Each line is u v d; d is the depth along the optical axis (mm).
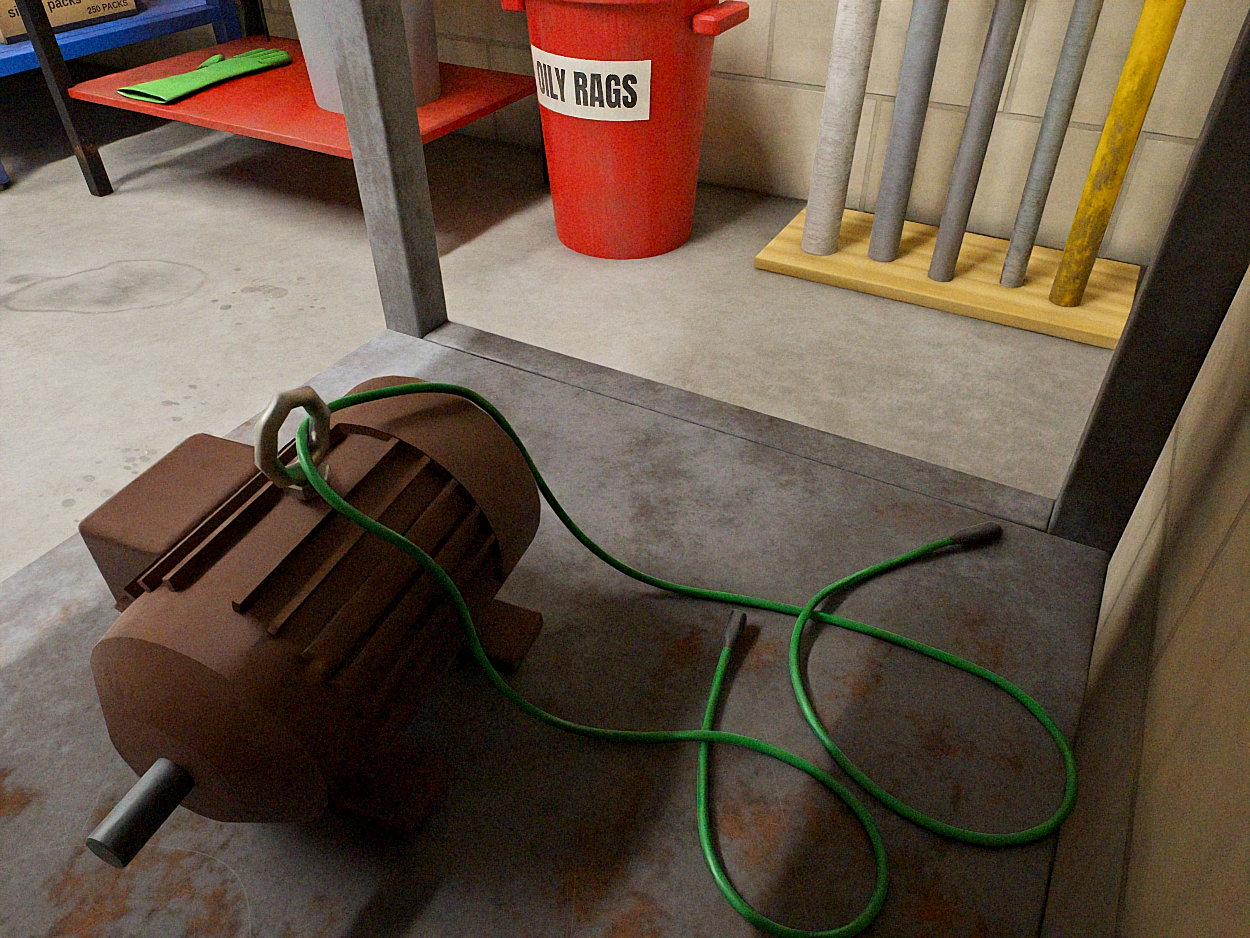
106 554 454
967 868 437
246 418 1121
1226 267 482
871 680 527
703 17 1233
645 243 1458
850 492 662
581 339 1270
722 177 1711
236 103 1510
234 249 1511
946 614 567
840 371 1200
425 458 460
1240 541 448
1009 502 653
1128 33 1276
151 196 1698
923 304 1337
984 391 1160
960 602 575
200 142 1938
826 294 1373
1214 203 469
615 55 1252
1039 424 1102
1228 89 439
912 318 1312
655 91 1295
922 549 603
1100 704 672
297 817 406
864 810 455
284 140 1384
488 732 500
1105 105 1338
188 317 1326
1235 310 672
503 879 434
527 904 425
